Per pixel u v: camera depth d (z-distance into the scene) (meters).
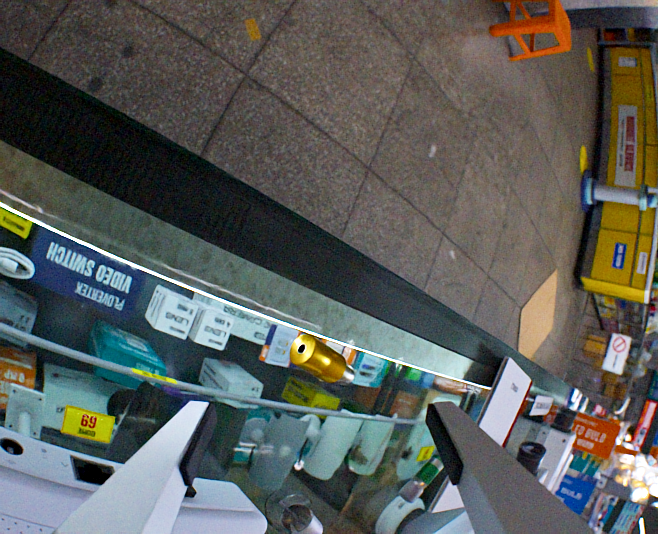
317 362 0.145
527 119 2.364
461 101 1.796
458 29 1.709
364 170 1.447
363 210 1.479
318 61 1.223
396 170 1.560
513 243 2.428
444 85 1.688
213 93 1.019
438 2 1.578
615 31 4.103
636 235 3.236
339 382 0.161
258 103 1.119
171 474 0.076
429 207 1.743
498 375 0.298
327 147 1.318
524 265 2.626
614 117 3.734
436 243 1.824
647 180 3.256
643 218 3.212
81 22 0.713
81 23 0.714
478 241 2.093
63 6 0.662
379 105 1.439
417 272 1.763
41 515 0.069
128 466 0.075
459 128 1.813
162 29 0.869
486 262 2.199
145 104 0.900
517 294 2.623
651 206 3.030
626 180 3.462
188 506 0.107
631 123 3.530
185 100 0.971
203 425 0.100
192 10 0.906
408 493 0.226
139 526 0.057
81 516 0.055
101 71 0.795
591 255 3.587
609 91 3.846
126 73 0.842
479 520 0.069
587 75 3.566
